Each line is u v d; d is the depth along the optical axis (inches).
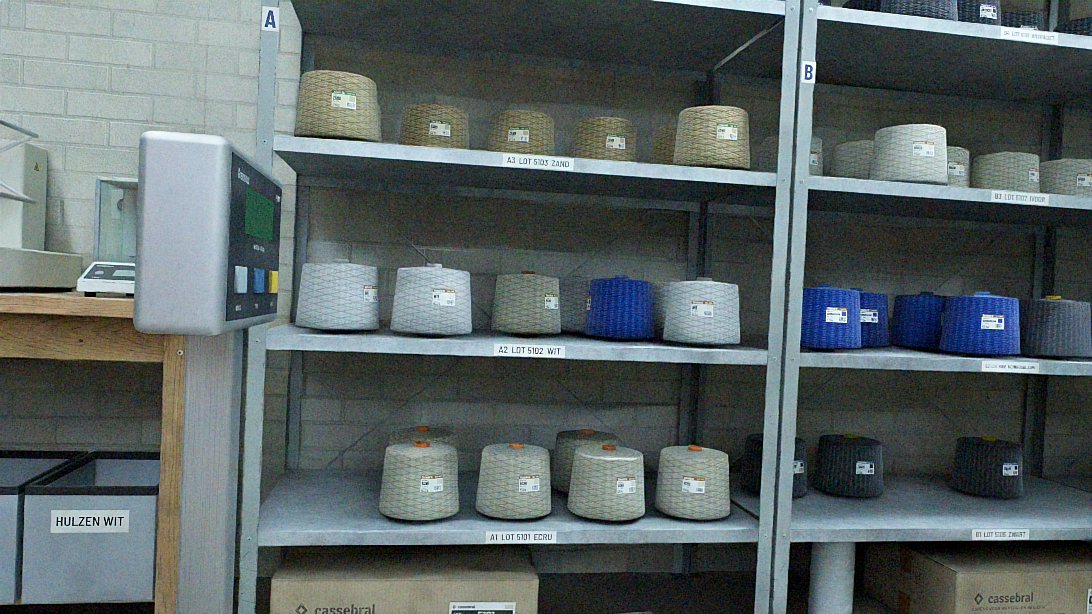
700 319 74.09
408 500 70.19
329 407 91.02
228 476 27.04
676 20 79.08
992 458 89.85
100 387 86.92
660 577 96.27
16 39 84.60
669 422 97.82
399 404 92.32
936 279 103.32
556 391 95.37
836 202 90.85
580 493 74.08
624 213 96.16
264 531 66.81
